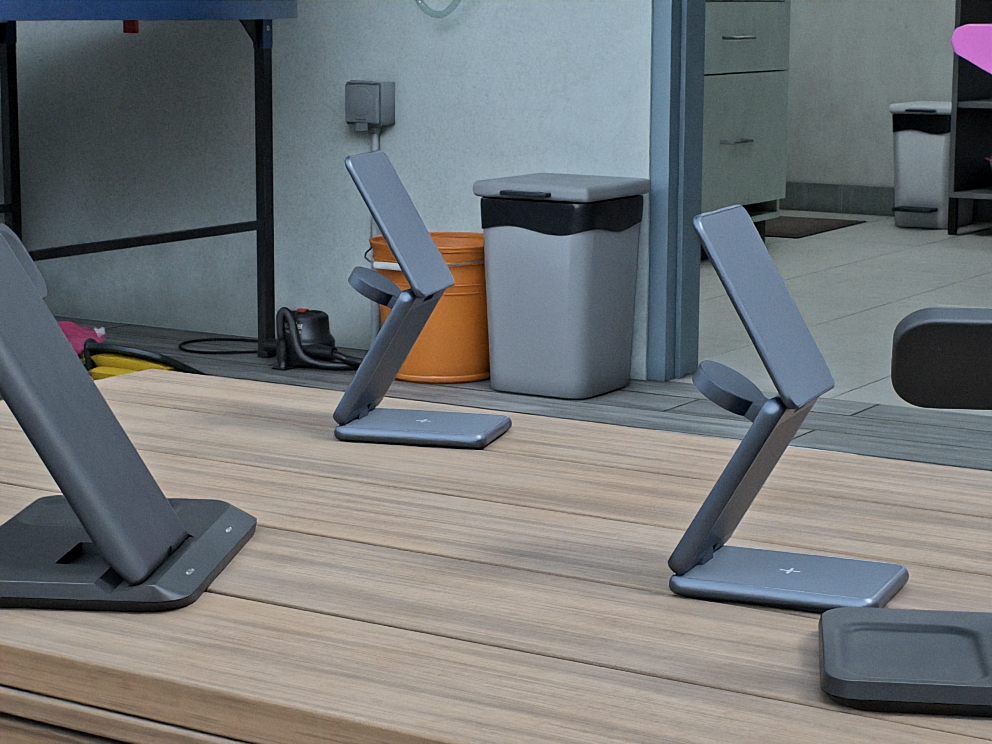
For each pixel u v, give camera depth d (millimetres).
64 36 4928
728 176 6155
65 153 4975
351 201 4566
